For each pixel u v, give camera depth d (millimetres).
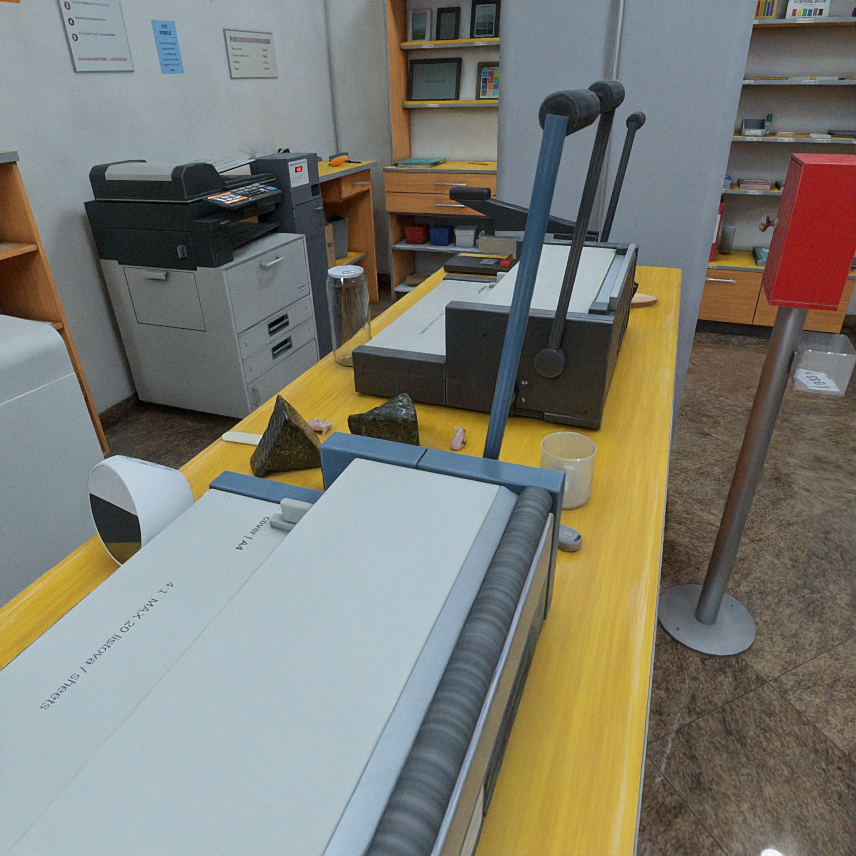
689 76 1459
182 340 2515
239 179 2447
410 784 260
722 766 1308
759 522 2025
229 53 3061
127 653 422
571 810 389
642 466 733
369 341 921
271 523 538
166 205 2221
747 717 1408
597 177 641
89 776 274
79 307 2510
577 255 686
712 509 2094
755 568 1837
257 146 3403
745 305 3356
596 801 393
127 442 2606
